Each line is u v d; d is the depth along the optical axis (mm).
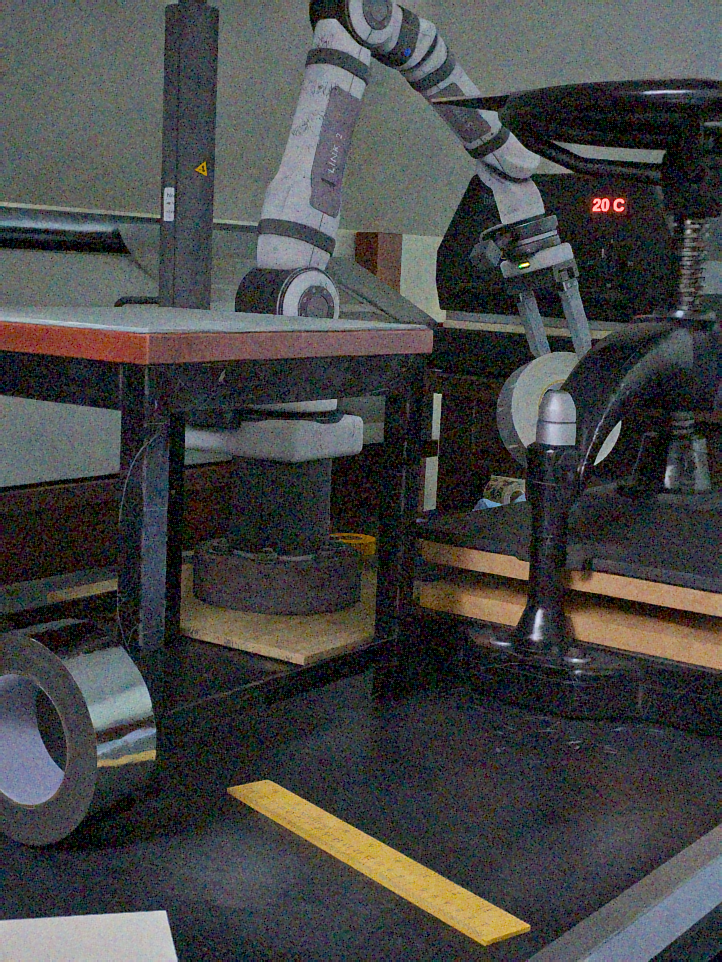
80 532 1827
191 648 1271
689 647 1105
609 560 1134
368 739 1047
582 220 2142
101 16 1901
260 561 1374
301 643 1263
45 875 793
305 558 1398
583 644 1150
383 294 2383
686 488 1272
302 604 1368
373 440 2280
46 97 2025
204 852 833
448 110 1523
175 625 1284
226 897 775
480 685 1164
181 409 890
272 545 1390
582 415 1140
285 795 920
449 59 1482
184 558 1654
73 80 2014
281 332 957
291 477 1382
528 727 1091
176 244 1398
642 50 2747
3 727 865
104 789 803
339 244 2940
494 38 2439
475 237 2257
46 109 2054
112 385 879
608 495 1301
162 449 880
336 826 872
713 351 1254
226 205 2603
